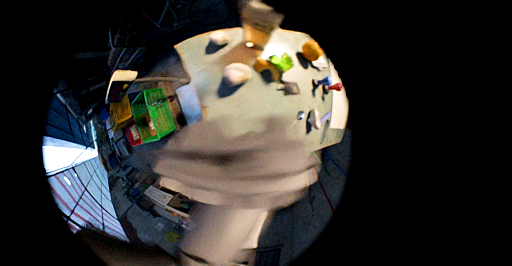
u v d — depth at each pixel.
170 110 1.085
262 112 0.181
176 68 0.879
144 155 2.290
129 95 0.961
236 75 0.129
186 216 1.114
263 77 0.128
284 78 0.081
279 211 0.632
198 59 0.171
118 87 0.210
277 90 0.123
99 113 1.985
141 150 2.253
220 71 0.174
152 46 0.627
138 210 1.742
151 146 1.886
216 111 0.236
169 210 1.397
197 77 0.206
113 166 1.815
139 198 2.347
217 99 0.219
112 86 0.166
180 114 1.210
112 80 0.131
